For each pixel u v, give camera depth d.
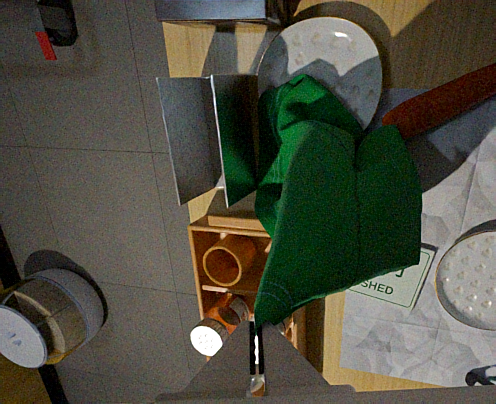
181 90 0.361
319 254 0.203
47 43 1.025
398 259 0.275
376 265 0.241
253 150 0.405
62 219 1.426
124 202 1.323
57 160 1.314
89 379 1.828
